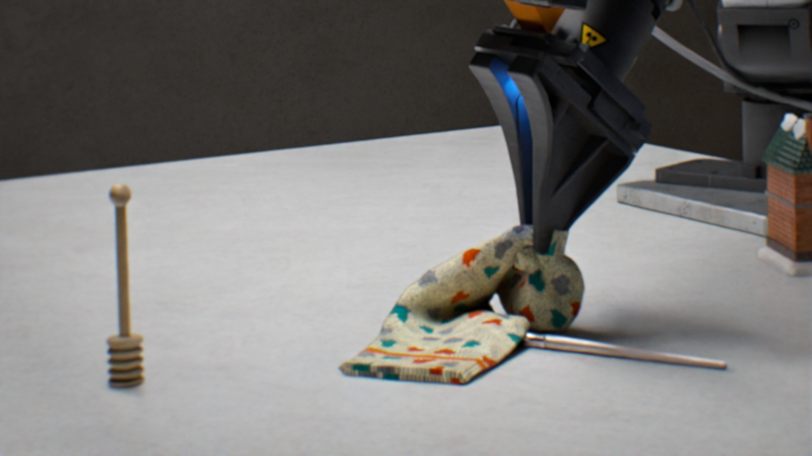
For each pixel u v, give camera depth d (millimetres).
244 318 1429
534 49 1325
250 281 1540
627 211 1765
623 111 1362
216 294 1502
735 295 1458
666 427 1156
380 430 1164
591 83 1356
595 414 1184
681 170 1797
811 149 1513
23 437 1170
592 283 1505
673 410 1188
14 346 1371
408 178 1948
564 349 1319
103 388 1265
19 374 1302
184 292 1511
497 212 1775
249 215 1791
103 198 1889
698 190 1763
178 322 1422
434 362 1270
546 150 1343
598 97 1349
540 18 1338
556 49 1324
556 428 1159
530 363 1295
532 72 1317
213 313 1445
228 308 1458
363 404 1216
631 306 1434
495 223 1729
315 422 1183
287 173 1992
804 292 1462
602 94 1350
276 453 1128
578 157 1366
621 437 1140
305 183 1937
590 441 1134
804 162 1510
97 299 1496
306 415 1197
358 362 1276
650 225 1705
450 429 1163
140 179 1981
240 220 1770
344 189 1901
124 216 1265
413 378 1261
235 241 1684
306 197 1867
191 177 1985
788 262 1520
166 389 1258
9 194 1922
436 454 1119
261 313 1441
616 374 1265
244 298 1487
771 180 1559
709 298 1451
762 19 1703
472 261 1354
